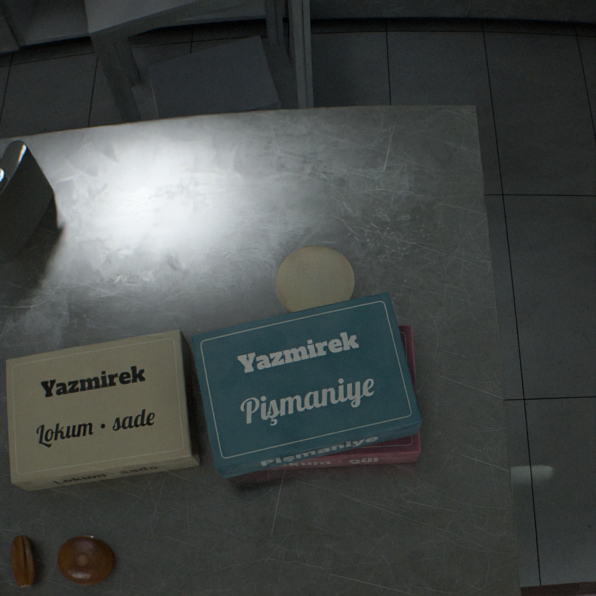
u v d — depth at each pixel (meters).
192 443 0.750
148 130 0.837
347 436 0.710
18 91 2.354
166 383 0.747
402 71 2.483
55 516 0.760
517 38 2.548
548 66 2.539
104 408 0.738
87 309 0.797
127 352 0.748
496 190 2.437
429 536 0.793
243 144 0.843
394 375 0.722
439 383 0.819
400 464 0.802
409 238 0.842
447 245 0.845
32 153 0.820
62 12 2.291
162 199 0.824
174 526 0.771
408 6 2.352
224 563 0.770
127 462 0.732
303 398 0.711
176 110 2.120
